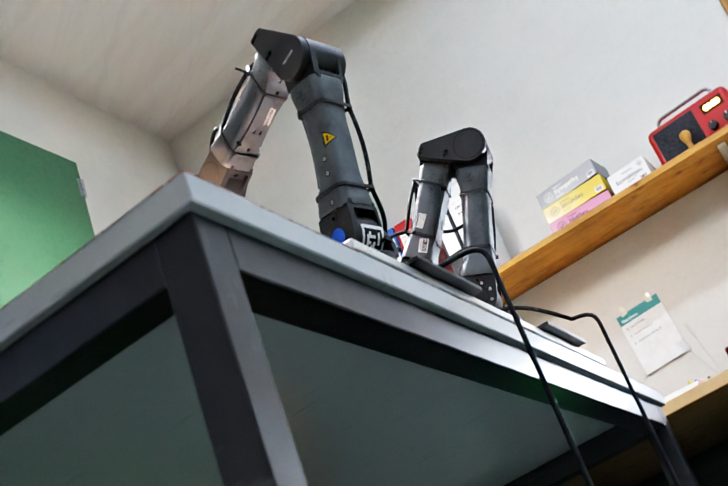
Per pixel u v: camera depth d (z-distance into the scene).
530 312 3.215
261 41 1.460
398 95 3.658
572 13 3.373
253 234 0.874
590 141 3.240
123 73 3.732
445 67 3.582
